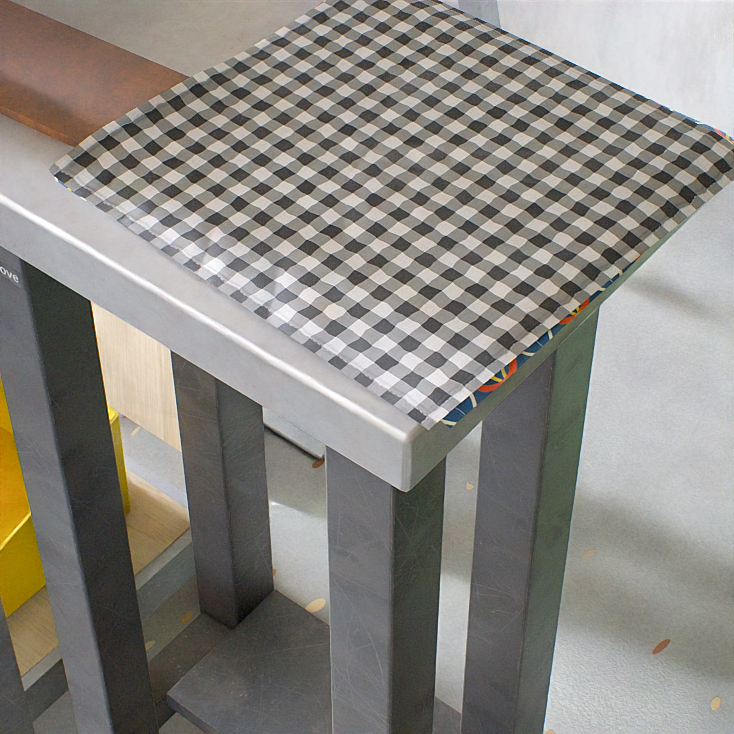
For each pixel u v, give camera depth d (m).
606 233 0.893
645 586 1.770
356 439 0.824
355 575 1.018
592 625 1.737
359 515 0.975
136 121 0.948
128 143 0.938
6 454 1.728
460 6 1.798
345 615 1.055
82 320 1.140
